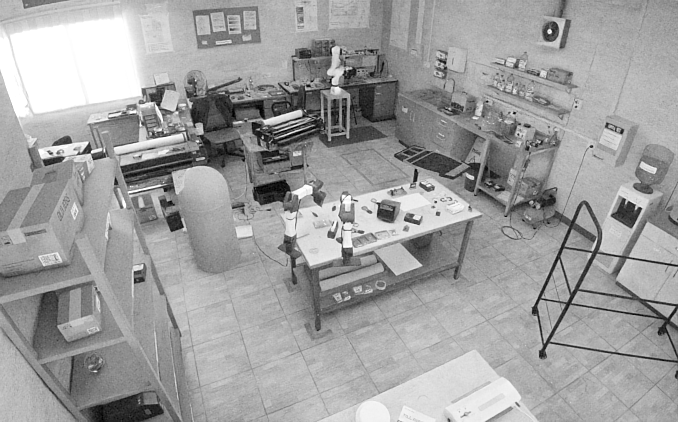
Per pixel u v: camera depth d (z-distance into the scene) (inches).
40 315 60.19
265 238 162.56
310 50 253.62
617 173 144.37
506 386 64.71
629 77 129.95
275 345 116.44
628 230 131.90
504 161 201.11
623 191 130.61
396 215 119.98
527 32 166.75
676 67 112.86
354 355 113.73
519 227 171.23
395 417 63.06
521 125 171.42
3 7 51.11
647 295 124.68
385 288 126.01
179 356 106.71
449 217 122.13
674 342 113.81
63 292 61.86
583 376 105.80
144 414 73.87
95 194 67.86
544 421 94.78
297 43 257.54
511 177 188.01
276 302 131.55
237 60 246.43
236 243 145.81
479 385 68.02
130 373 67.86
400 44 261.64
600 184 152.69
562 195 172.15
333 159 230.37
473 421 59.73
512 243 161.09
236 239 145.67
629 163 138.64
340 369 109.61
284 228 168.92
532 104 165.49
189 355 112.43
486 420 61.00
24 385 49.13
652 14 114.76
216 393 102.16
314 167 220.89
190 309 128.11
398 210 121.20
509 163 198.19
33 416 48.53
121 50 209.94
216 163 224.27
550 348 115.00
